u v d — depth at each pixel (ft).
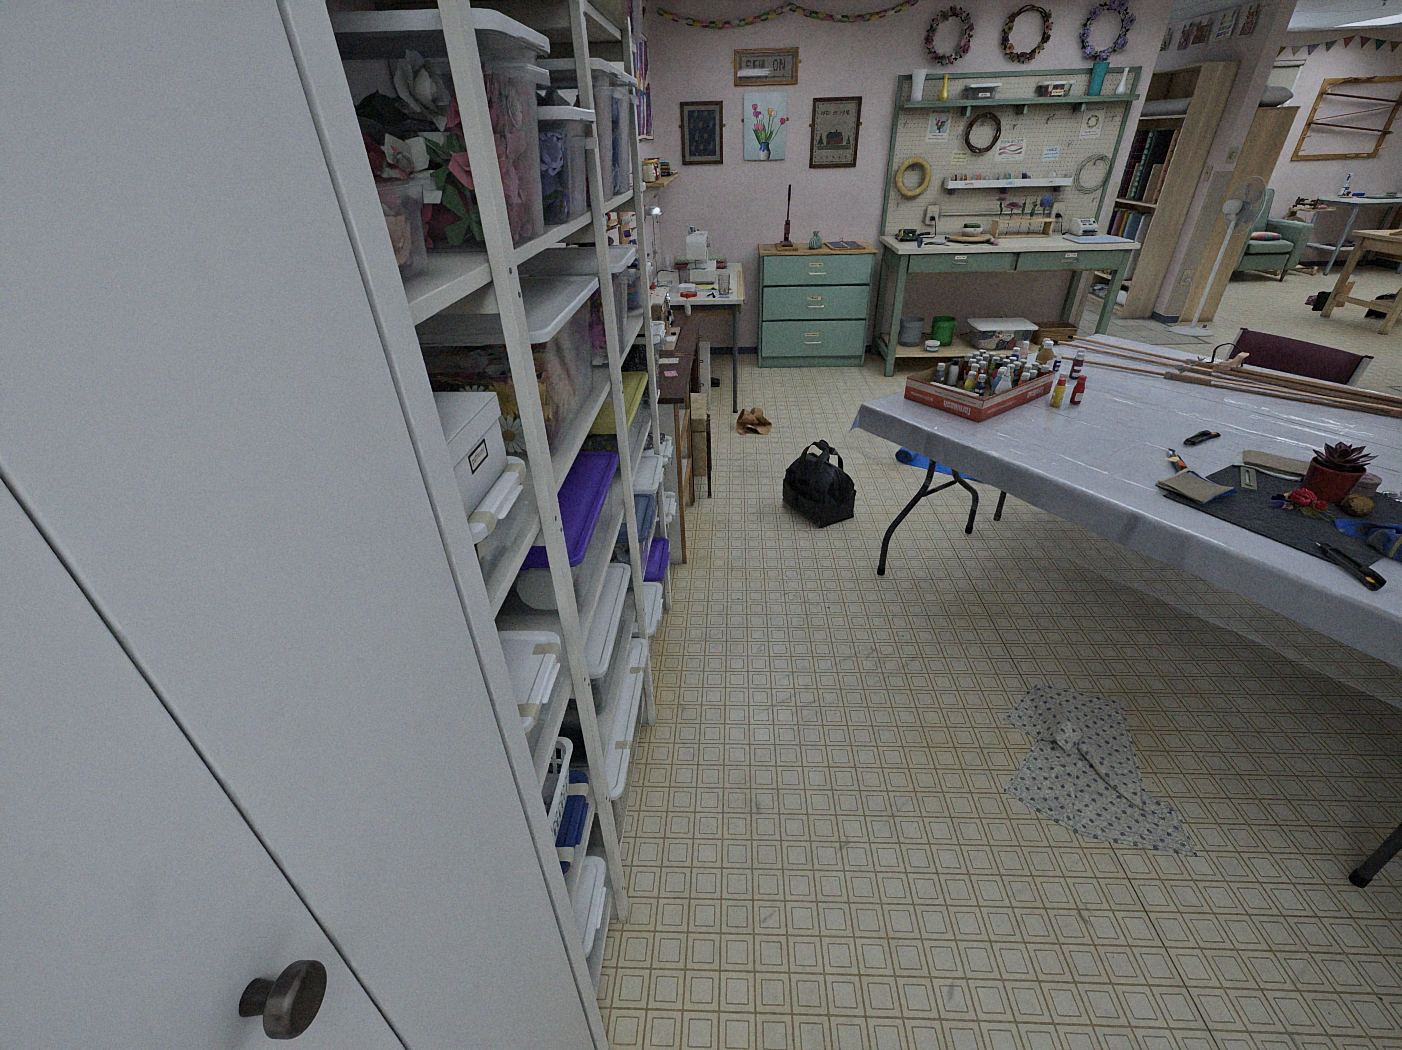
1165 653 7.256
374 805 1.479
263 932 1.135
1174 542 5.071
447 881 1.853
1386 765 5.947
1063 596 8.175
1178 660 7.157
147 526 0.911
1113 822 5.501
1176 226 18.393
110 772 0.858
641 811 5.702
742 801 5.764
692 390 10.973
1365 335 17.605
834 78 14.155
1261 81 16.007
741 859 5.304
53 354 0.787
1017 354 8.147
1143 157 18.928
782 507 10.293
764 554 9.150
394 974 1.569
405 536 1.614
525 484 3.159
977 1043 4.209
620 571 5.258
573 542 3.745
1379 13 18.616
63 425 0.798
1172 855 5.257
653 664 7.289
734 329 12.876
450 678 1.869
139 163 0.900
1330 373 7.996
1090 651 7.310
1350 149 23.762
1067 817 5.506
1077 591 8.257
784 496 10.242
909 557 9.002
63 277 0.799
